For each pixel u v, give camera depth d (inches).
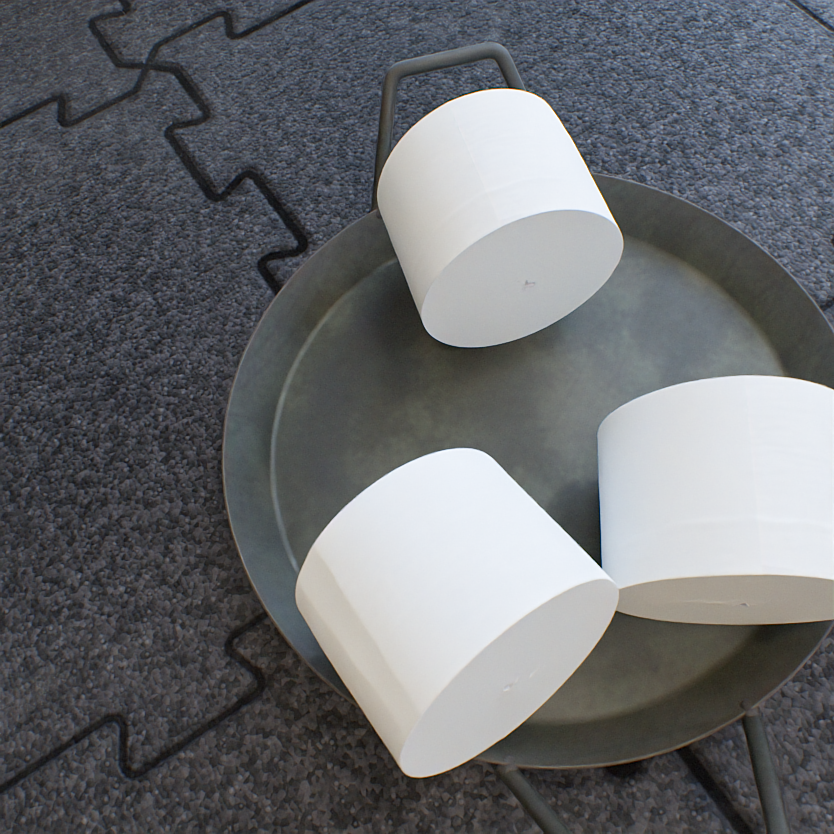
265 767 17.29
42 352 22.26
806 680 17.09
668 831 16.15
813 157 22.77
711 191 22.59
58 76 26.81
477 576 12.89
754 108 23.70
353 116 24.93
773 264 19.97
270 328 20.70
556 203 16.48
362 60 25.91
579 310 21.26
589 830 16.27
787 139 23.12
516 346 20.97
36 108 26.27
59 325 22.59
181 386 21.42
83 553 19.69
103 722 17.97
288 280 20.94
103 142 25.38
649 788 16.50
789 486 13.49
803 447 13.82
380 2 26.97
